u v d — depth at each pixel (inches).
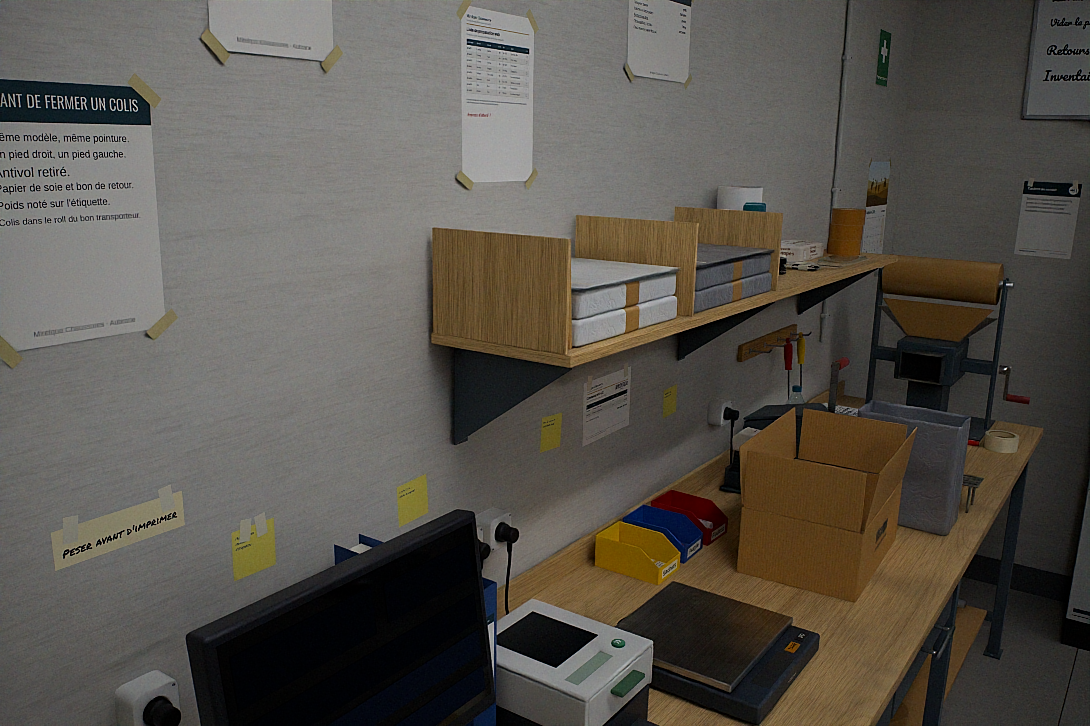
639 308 64.34
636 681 54.37
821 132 121.24
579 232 74.91
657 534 83.83
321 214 53.89
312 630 40.26
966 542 89.83
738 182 101.72
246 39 47.77
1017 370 150.94
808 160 118.74
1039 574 154.27
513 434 73.33
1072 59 138.13
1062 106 140.05
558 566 80.10
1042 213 144.66
